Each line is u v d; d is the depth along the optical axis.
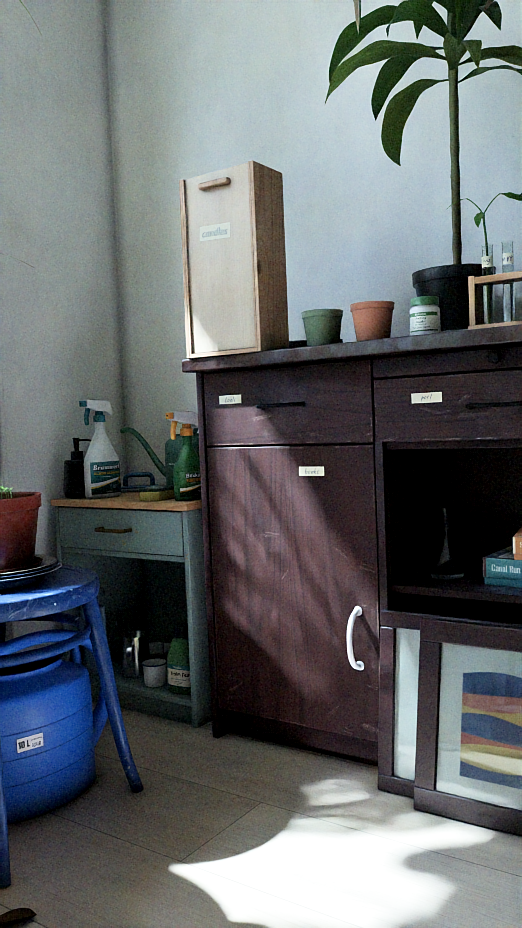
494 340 1.400
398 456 1.644
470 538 1.861
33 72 2.196
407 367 1.540
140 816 1.514
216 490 1.832
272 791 1.596
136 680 2.132
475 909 1.183
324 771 1.677
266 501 1.754
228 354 1.734
